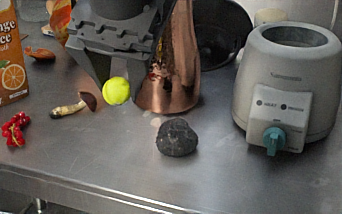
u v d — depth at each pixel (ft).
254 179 1.583
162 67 1.846
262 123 1.636
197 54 1.922
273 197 1.500
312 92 1.608
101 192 1.550
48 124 1.903
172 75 1.862
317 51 1.570
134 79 1.335
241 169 1.633
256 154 1.715
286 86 1.607
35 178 1.647
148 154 1.714
